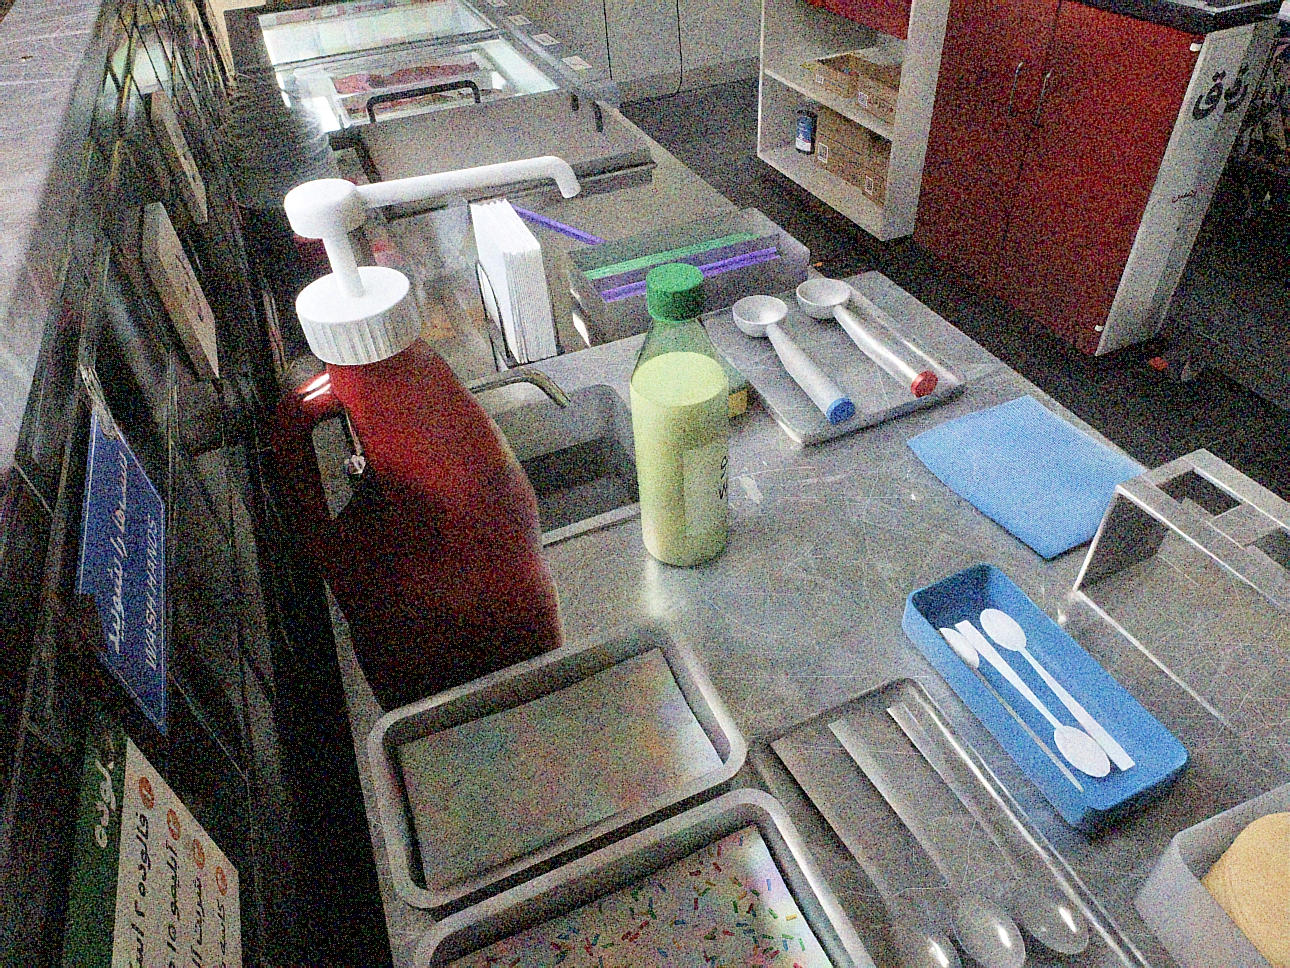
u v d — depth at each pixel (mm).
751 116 3786
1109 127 1884
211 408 525
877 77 2653
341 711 636
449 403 403
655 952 370
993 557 591
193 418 468
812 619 559
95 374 328
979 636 534
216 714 340
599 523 631
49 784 200
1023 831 442
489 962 368
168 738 288
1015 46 2055
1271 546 1747
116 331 375
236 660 395
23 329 270
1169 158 1802
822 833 448
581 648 470
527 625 496
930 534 611
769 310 819
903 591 573
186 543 377
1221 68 1704
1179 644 525
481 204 1155
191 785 289
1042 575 577
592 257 951
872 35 3103
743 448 693
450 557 435
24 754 197
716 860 398
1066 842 442
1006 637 534
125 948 205
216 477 476
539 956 370
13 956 167
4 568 212
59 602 236
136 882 222
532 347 841
